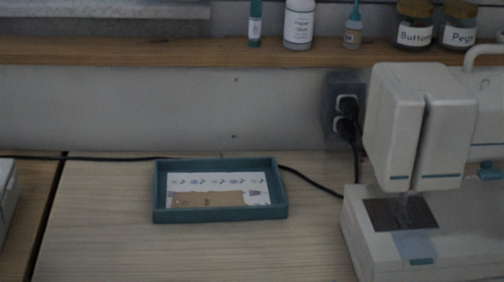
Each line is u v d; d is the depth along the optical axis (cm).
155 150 101.7
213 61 96.2
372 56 99.2
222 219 85.9
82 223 83.5
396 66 72.8
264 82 99.3
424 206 79.5
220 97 99.4
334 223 87.4
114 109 98.0
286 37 99.4
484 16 108.6
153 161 94.9
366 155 104.6
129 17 97.3
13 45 94.5
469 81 71.3
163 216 84.3
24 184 90.5
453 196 81.9
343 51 100.3
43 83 94.9
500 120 67.6
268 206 86.4
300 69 99.2
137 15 97.3
